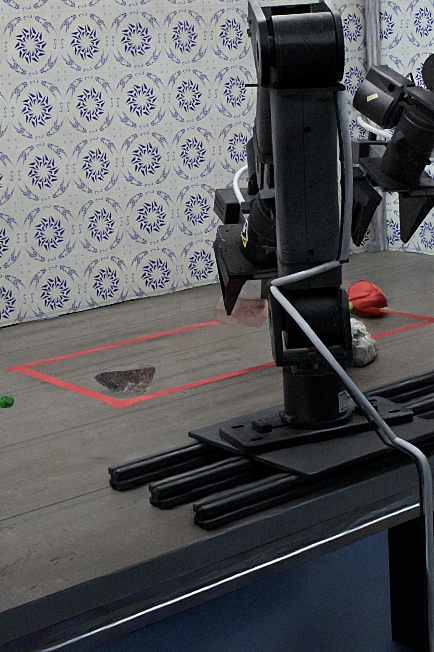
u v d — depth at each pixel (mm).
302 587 2142
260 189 1350
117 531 1047
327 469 1093
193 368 1582
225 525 1044
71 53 1930
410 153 1654
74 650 964
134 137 2029
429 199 1729
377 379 1469
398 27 2270
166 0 2025
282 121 1111
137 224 2058
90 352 1709
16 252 1923
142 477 1158
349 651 1903
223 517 1044
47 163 1934
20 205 1914
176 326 1839
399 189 1675
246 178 2183
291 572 2207
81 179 1973
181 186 2099
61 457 1257
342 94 1091
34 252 1941
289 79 1099
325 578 2173
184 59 2068
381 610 2034
